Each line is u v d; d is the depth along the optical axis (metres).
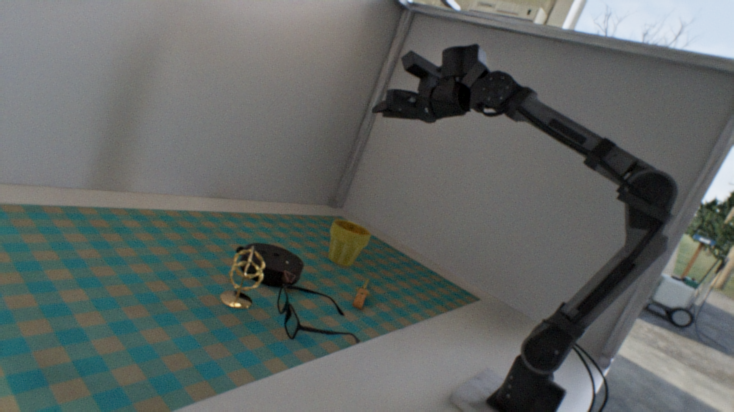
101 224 0.848
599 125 1.174
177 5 0.969
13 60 0.800
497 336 1.040
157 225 0.936
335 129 1.520
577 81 1.211
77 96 0.899
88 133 0.942
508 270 1.302
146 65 0.973
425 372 0.765
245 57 1.146
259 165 1.332
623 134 1.140
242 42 1.122
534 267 1.258
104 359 0.524
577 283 1.190
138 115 1.004
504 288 1.307
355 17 1.375
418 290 1.138
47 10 0.807
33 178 0.901
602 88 1.173
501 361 0.918
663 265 1.054
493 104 0.713
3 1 0.758
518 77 1.308
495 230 1.330
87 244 0.759
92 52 0.886
